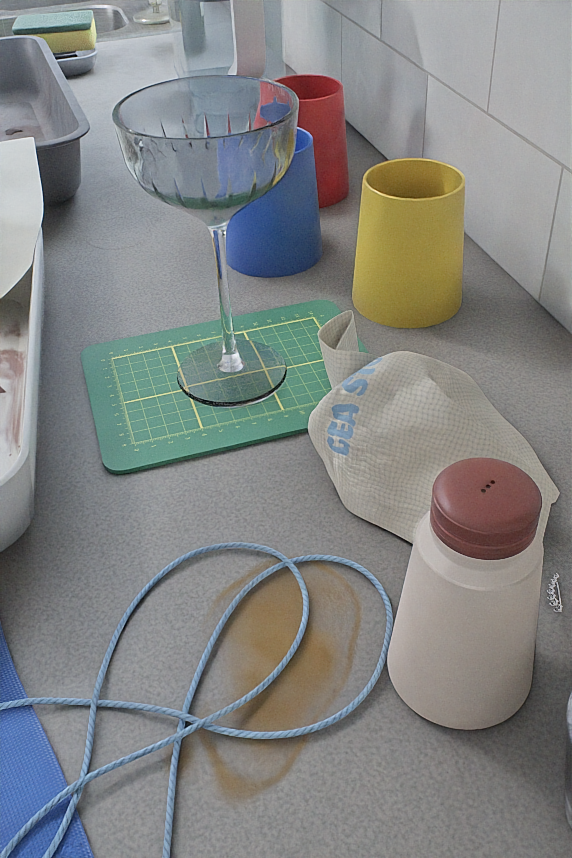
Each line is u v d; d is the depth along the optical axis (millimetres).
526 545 292
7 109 939
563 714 346
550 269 562
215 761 335
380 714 350
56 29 1005
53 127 865
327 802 322
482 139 610
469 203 652
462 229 550
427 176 570
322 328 446
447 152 668
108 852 310
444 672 324
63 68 1010
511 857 303
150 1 1192
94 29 1048
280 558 410
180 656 376
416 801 321
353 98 838
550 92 517
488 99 590
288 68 1015
